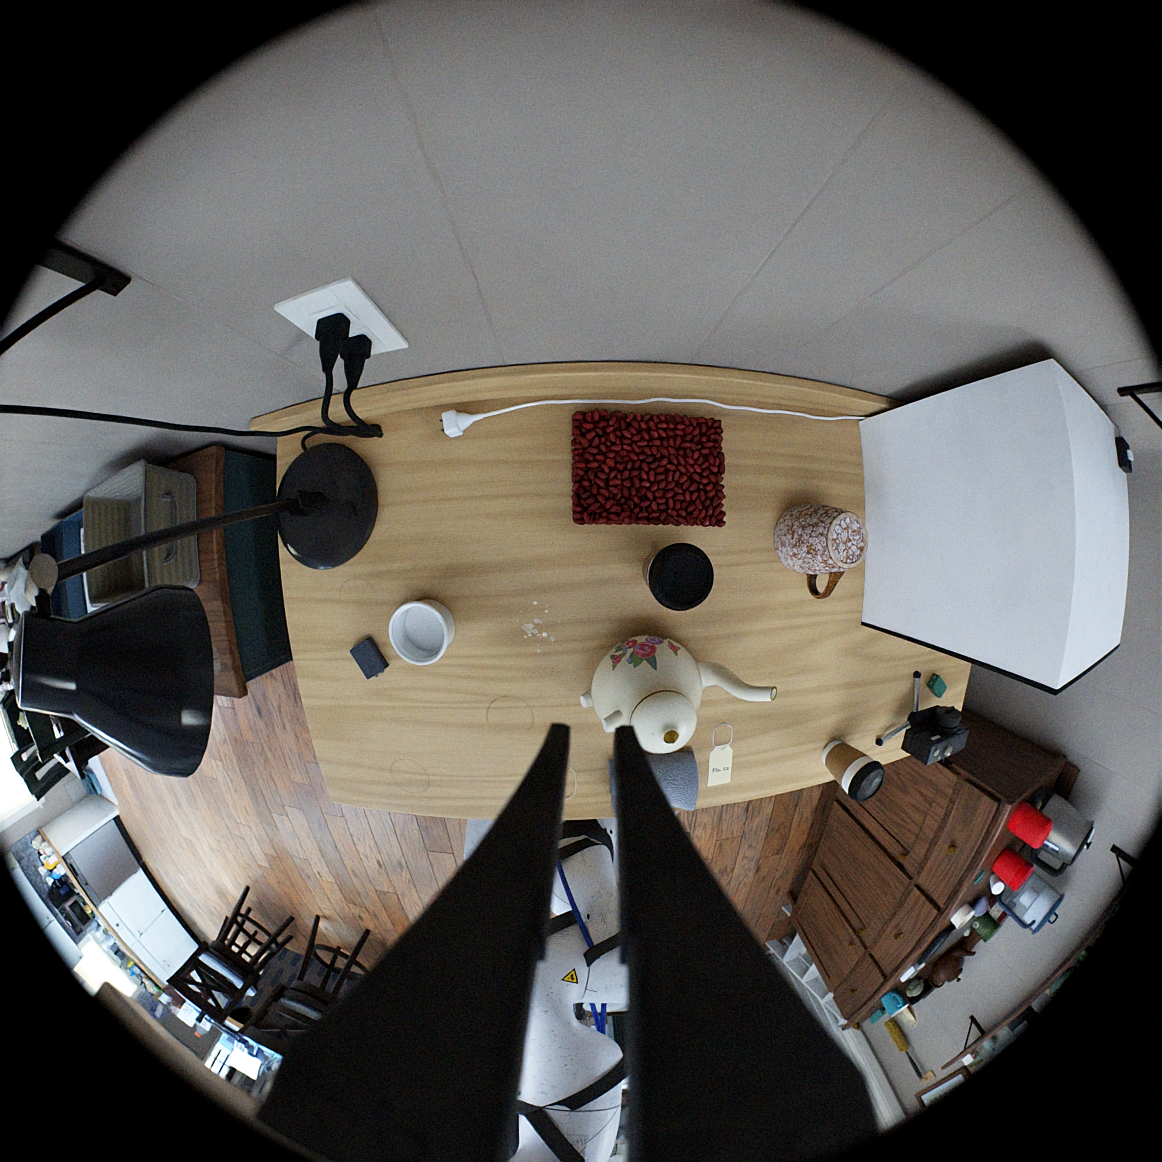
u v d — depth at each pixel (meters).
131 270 0.069
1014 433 0.186
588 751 0.487
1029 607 0.193
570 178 0.125
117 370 0.143
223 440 0.406
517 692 0.474
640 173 0.120
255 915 1.519
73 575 0.098
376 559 0.450
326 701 0.475
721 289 0.225
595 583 0.457
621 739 0.085
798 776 0.502
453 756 0.487
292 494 0.414
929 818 0.697
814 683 0.480
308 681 0.471
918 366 0.269
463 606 0.459
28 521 0.282
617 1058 0.205
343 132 0.067
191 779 1.348
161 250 0.074
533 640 0.465
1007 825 0.427
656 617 0.463
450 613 0.457
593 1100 0.150
